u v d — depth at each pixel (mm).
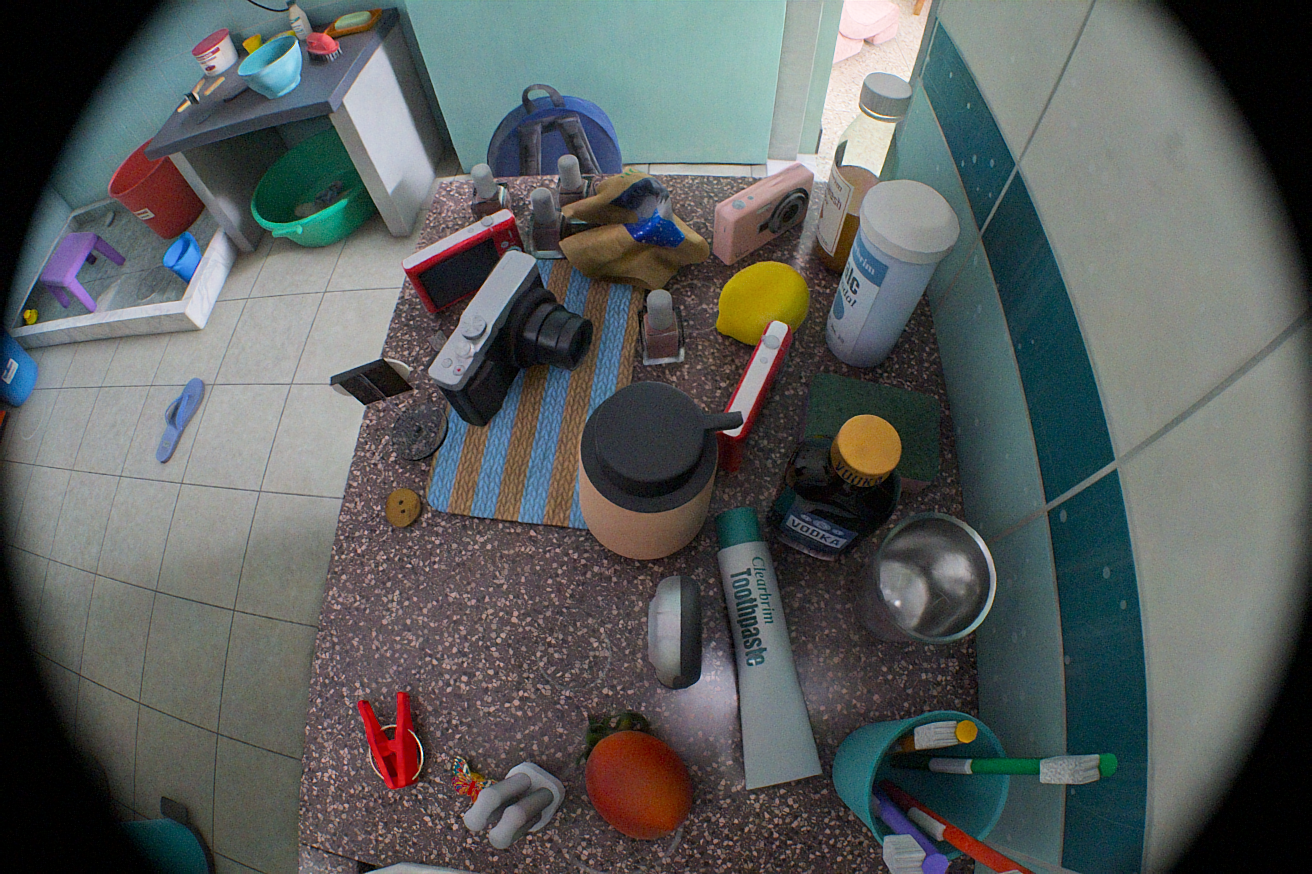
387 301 1483
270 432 1335
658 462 287
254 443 1324
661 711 350
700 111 1474
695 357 452
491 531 401
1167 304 191
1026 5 260
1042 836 236
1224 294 156
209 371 1423
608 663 363
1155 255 195
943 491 403
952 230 317
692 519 337
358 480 418
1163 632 184
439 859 310
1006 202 329
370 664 363
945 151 417
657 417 297
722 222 447
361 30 1189
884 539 306
